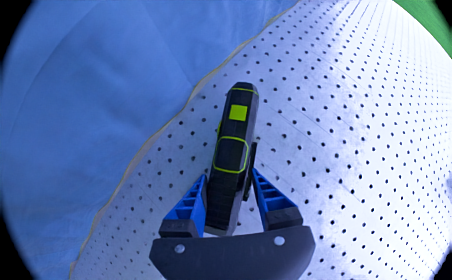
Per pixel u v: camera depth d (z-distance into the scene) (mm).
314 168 208
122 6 87
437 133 185
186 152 232
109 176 201
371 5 287
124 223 214
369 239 170
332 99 229
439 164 170
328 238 181
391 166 191
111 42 100
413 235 151
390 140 201
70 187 141
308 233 84
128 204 221
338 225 184
